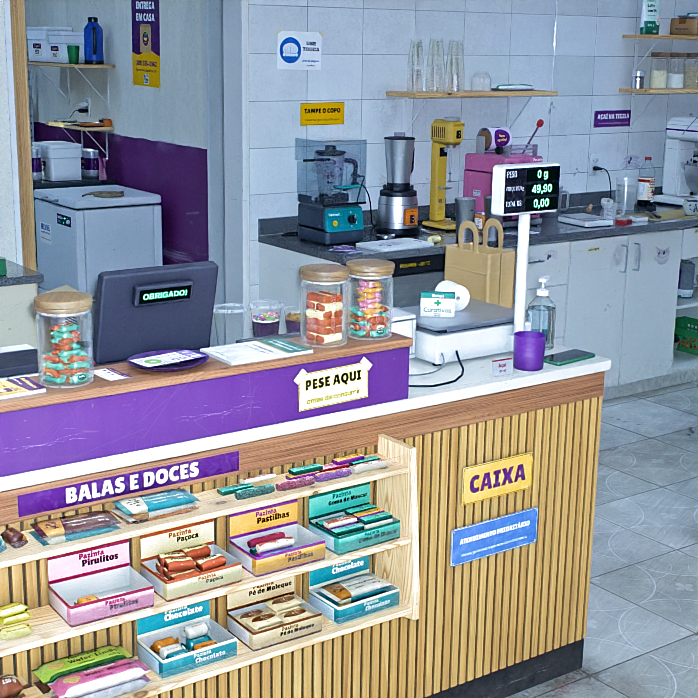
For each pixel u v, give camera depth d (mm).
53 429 2425
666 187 6796
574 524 3411
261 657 2660
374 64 5676
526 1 6131
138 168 7533
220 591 2578
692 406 6171
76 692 2422
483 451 3137
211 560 2584
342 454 2870
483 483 3152
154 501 2511
